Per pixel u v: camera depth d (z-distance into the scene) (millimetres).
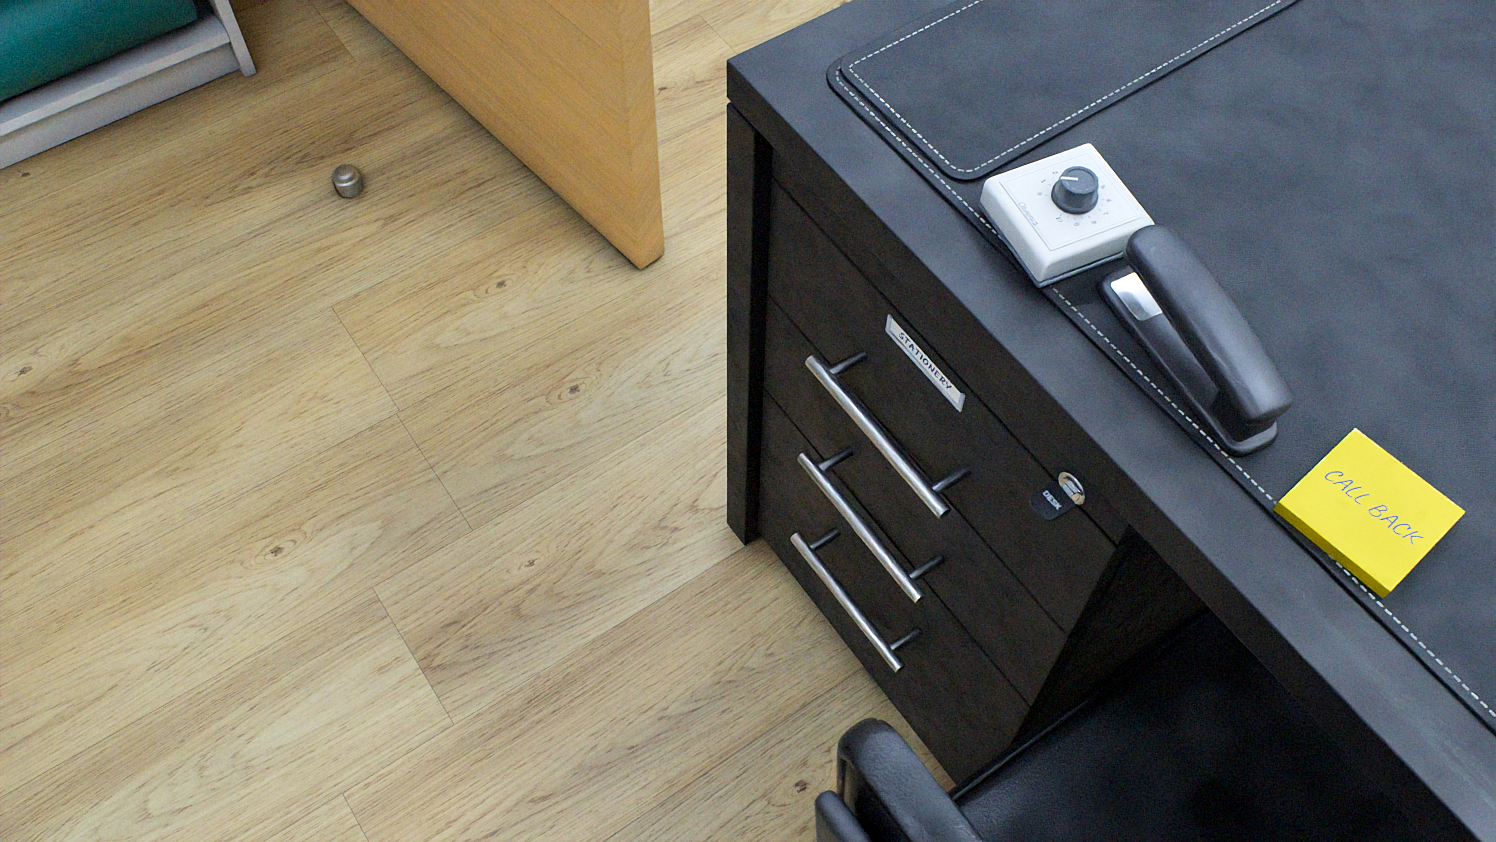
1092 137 937
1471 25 1004
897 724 1468
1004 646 1108
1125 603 1029
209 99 1960
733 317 1228
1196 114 950
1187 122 946
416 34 1916
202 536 1579
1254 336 784
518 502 1609
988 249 885
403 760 1439
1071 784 972
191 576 1551
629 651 1509
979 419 949
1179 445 806
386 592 1544
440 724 1461
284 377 1701
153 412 1670
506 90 1781
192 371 1703
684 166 1902
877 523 1218
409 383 1698
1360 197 910
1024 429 901
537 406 1682
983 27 990
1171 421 815
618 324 1752
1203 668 1024
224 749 1442
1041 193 867
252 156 1901
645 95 1547
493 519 1596
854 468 1196
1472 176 922
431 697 1477
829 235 1008
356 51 2017
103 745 1443
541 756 1443
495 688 1484
